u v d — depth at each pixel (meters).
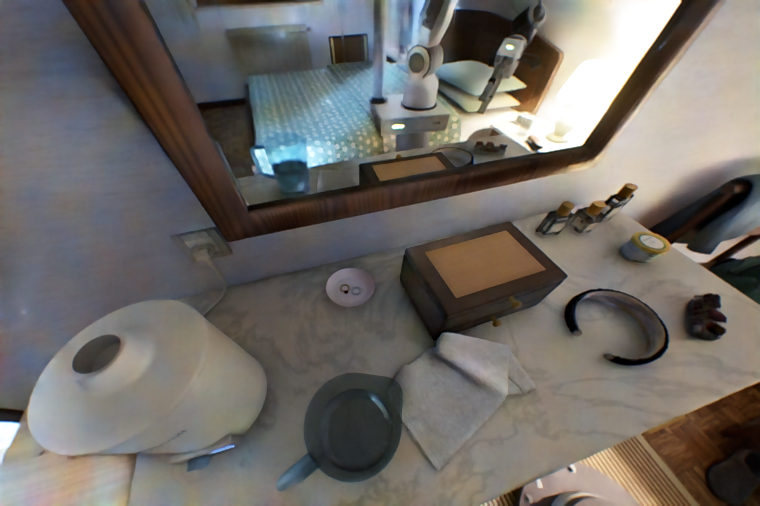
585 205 0.754
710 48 0.485
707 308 0.507
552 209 0.769
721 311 0.533
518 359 0.477
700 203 0.909
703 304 0.516
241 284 0.591
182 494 0.364
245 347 0.497
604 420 0.414
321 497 0.360
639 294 0.561
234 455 0.391
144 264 0.496
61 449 0.220
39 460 0.641
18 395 0.719
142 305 0.307
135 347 0.251
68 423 0.229
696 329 0.490
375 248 0.667
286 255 0.591
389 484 0.368
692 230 0.943
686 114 0.611
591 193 0.762
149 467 0.383
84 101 0.294
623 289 0.570
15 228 0.378
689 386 0.444
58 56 0.263
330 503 0.356
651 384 0.447
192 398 0.262
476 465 0.380
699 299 0.525
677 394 0.437
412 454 0.389
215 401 0.298
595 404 0.429
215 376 0.291
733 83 0.575
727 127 0.701
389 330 0.516
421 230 0.664
